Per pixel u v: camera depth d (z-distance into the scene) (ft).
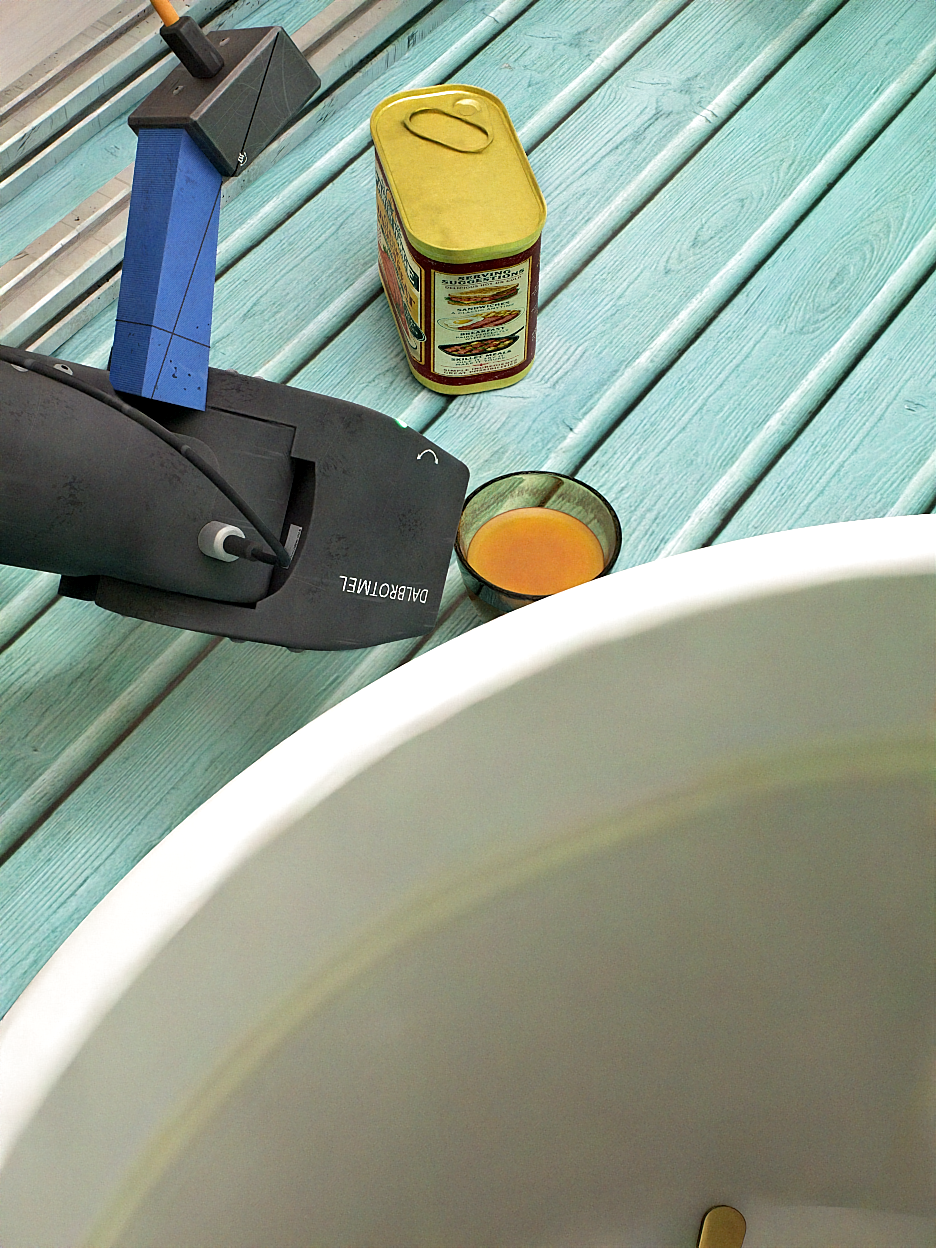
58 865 2.298
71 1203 0.962
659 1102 1.553
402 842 1.074
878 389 2.787
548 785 1.126
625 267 2.936
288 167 3.067
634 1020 1.424
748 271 2.933
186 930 0.945
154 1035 0.971
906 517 1.089
